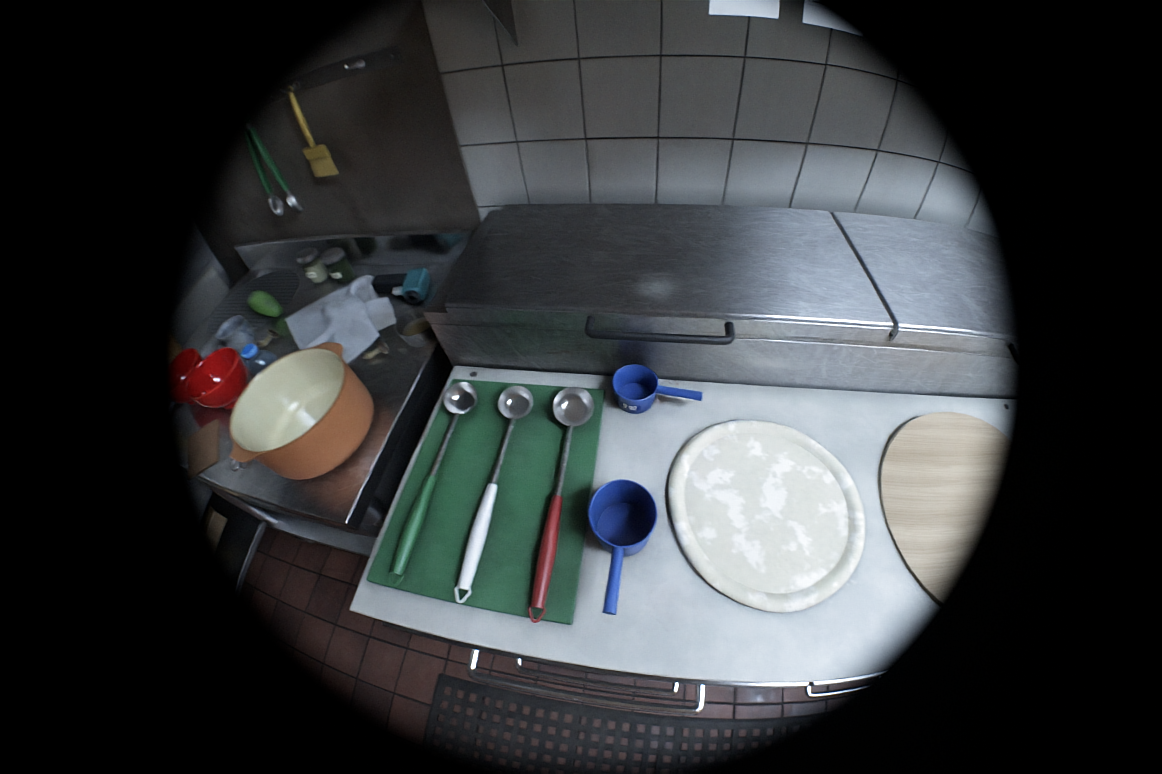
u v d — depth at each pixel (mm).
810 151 709
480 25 613
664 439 624
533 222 792
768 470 569
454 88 708
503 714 1015
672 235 721
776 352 618
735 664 411
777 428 609
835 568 465
